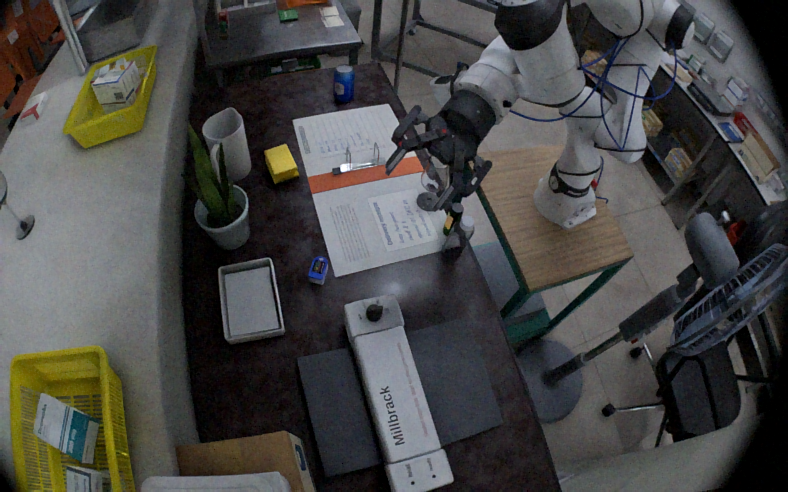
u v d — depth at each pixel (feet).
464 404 2.372
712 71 5.796
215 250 3.043
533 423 2.395
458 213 2.939
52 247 2.039
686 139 6.624
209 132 3.170
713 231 2.015
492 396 2.401
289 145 3.702
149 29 3.654
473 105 1.660
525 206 3.493
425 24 9.468
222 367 2.539
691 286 2.361
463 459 2.268
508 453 2.282
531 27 1.330
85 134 2.407
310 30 4.582
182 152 3.508
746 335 5.175
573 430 4.516
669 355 3.714
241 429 2.313
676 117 7.509
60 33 7.952
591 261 3.198
